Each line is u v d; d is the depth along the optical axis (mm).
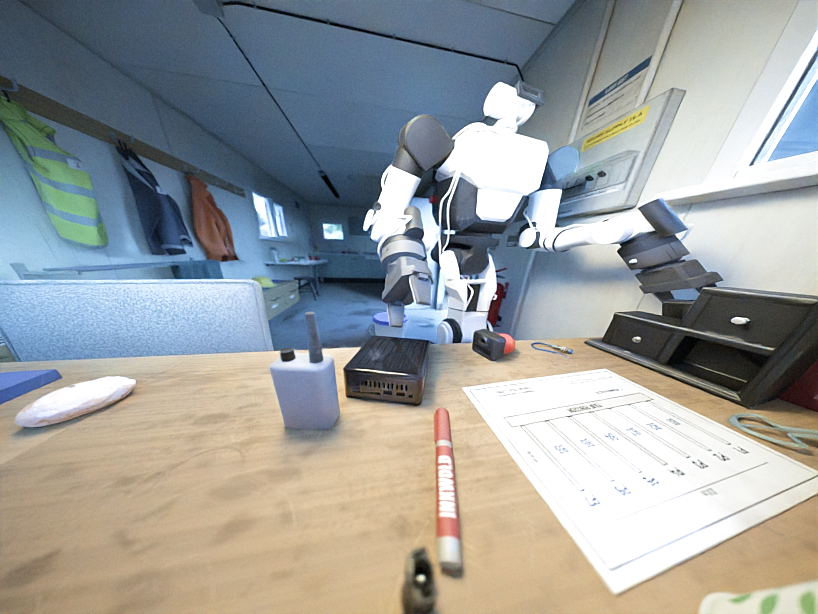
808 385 302
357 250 5240
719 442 240
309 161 2459
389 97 1390
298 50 1084
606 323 749
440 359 408
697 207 534
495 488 185
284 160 2458
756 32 449
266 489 178
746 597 114
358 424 248
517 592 128
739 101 471
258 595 124
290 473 191
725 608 116
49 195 897
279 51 1094
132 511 160
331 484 184
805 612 92
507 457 214
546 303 1013
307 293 3672
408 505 170
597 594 129
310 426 233
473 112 1505
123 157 1210
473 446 225
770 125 442
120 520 155
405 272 300
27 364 340
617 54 706
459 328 726
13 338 392
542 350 462
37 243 928
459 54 1072
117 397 263
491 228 642
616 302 717
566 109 896
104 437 219
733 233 481
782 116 433
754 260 454
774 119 438
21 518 154
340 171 2736
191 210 1703
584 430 249
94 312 413
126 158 1221
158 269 1442
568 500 177
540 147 524
